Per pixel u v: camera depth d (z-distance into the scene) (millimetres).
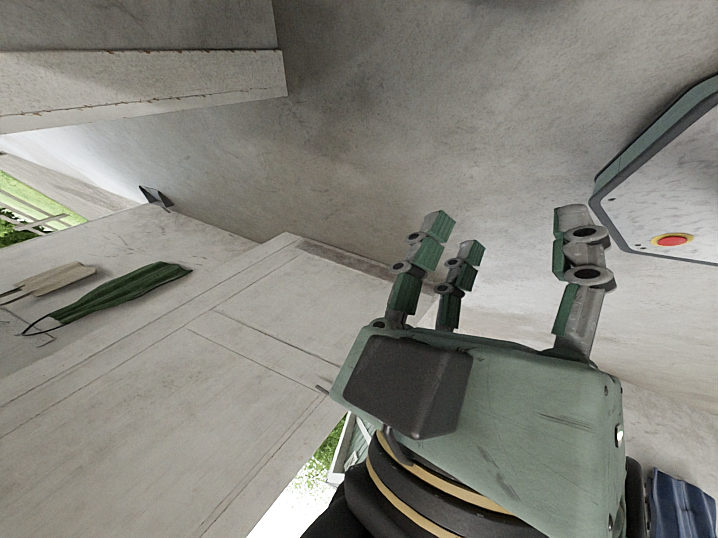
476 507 67
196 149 1141
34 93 375
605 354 1357
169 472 734
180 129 1050
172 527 659
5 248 1746
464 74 493
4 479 694
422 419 60
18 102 370
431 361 68
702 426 1453
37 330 1382
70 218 7319
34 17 334
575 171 573
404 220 997
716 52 354
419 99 567
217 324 1074
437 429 62
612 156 517
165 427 808
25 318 1437
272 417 854
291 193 1156
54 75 376
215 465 753
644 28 360
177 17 431
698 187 348
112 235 1947
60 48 367
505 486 56
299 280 1292
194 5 435
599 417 55
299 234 1556
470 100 529
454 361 70
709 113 281
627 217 427
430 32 457
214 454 771
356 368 83
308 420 852
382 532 77
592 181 577
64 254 1773
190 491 709
